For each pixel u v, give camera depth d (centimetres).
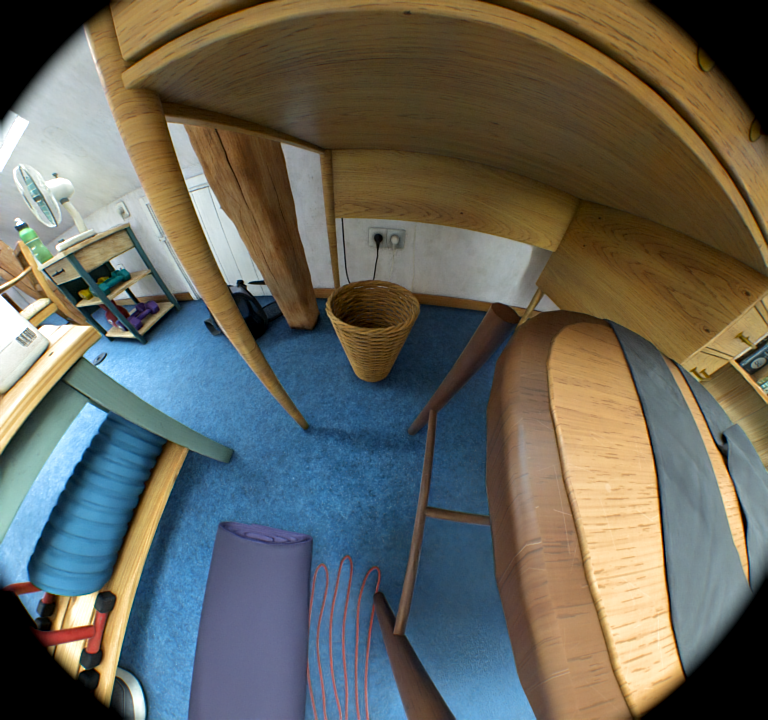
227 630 13.7
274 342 73.4
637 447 6.2
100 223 50.0
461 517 22.5
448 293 91.3
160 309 80.2
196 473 38.1
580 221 42.9
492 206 49.3
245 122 14.2
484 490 41.1
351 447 48.5
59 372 9.2
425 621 22.3
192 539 27.5
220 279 17.3
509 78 6.3
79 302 47.8
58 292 58.3
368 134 26.3
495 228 54.5
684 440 5.7
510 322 16.0
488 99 9.7
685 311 18.4
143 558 15.2
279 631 15.6
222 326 20.4
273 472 42.1
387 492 41.3
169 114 6.6
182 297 93.9
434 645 18.8
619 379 9.6
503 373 10.7
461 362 23.3
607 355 11.3
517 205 47.5
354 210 54.4
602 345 12.2
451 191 47.9
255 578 19.8
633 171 10.2
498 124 14.2
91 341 12.9
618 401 8.3
